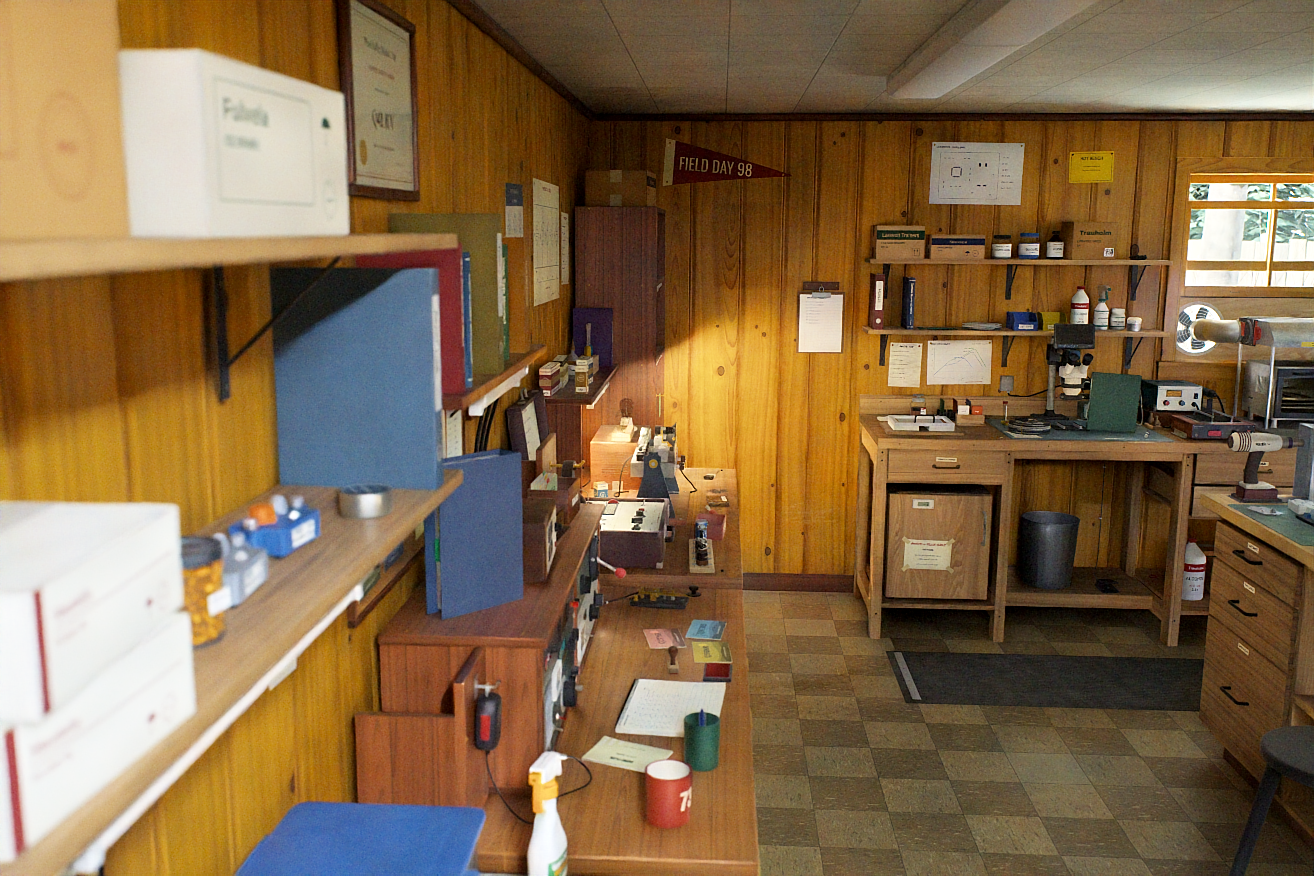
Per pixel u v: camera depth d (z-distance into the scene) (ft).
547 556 7.917
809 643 16.894
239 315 5.050
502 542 7.421
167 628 2.694
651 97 15.937
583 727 8.065
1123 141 17.835
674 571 11.409
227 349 4.764
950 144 17.995
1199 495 16.374
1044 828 11.692
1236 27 10.272
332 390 5.221
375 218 7.016
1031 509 18.888
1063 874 10.857
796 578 19.271
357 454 5.258
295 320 5.186
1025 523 17.835
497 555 7.406
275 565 4.064
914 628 17.552
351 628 6.674
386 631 6.969
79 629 2.308
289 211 3.489
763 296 18.570
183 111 2.969
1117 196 17.978
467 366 6.629
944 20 9.998
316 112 3.674
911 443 16.464
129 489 4.131
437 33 8.463
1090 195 18.010
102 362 3.935
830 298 18.388
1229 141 17.748
